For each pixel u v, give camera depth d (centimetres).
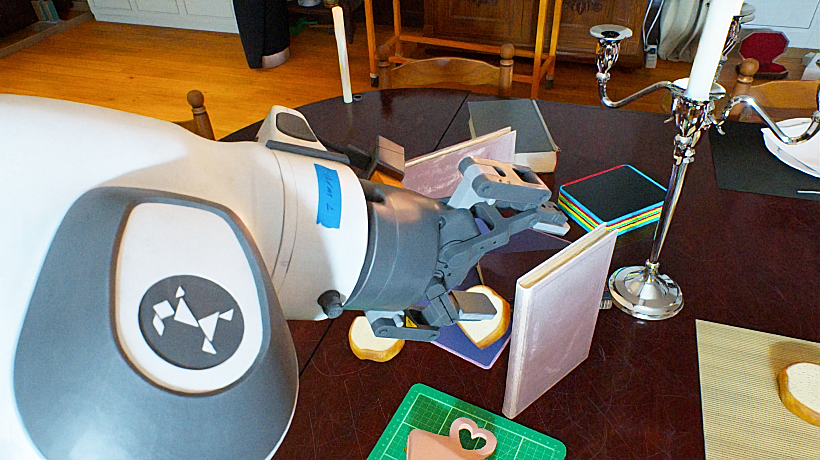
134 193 19.4
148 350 16.1
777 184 113.6
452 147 99.5
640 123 135.8
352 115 145.3
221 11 410.8
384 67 154.8
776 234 102.2
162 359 16.2
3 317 16.6
